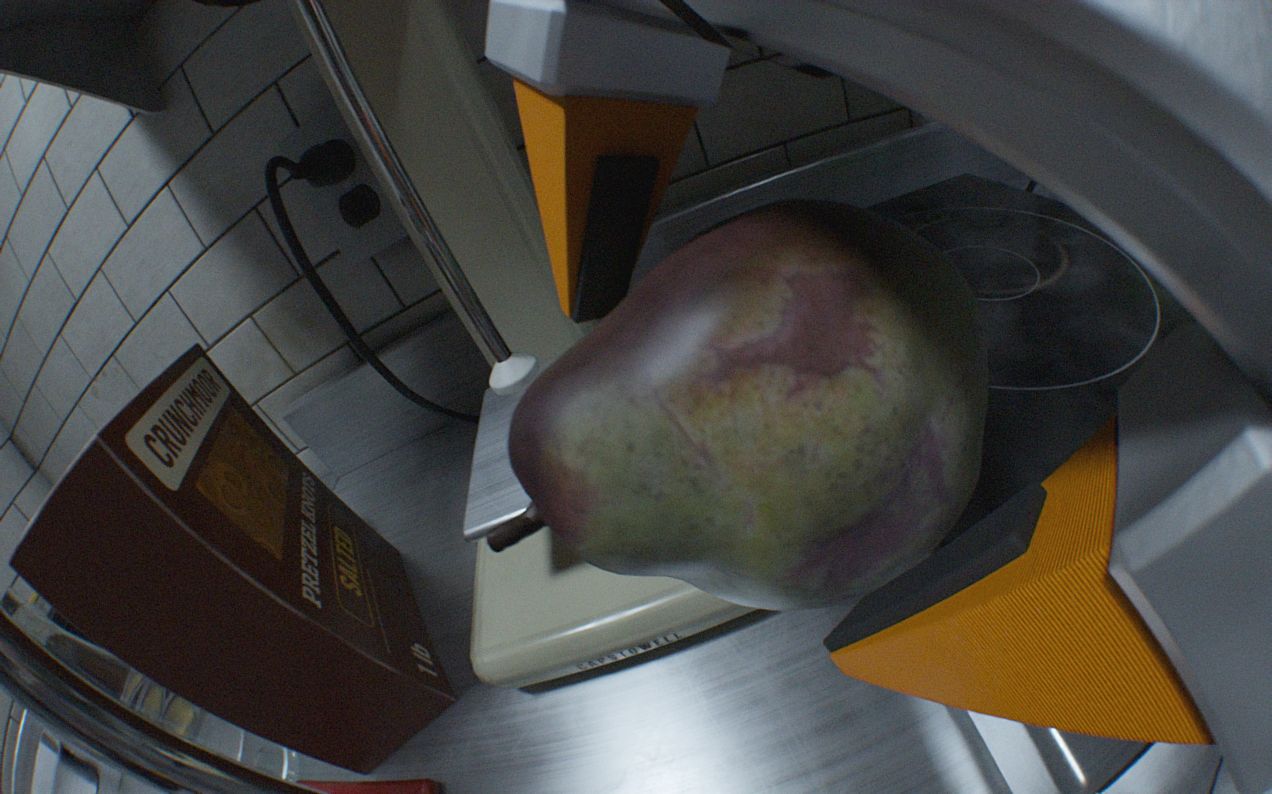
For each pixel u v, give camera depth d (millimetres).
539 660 170
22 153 139
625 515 51
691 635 192
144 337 306
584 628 172
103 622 78
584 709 178
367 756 166
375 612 195
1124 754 52
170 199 254
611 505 51
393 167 129
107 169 209
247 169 269
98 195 216
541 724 177
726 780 136
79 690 54
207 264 297
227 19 196
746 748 144
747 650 177
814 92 339
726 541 53
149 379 330
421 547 301
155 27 166
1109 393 125
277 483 190
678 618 168
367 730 164
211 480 132
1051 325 163
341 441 408
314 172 223
